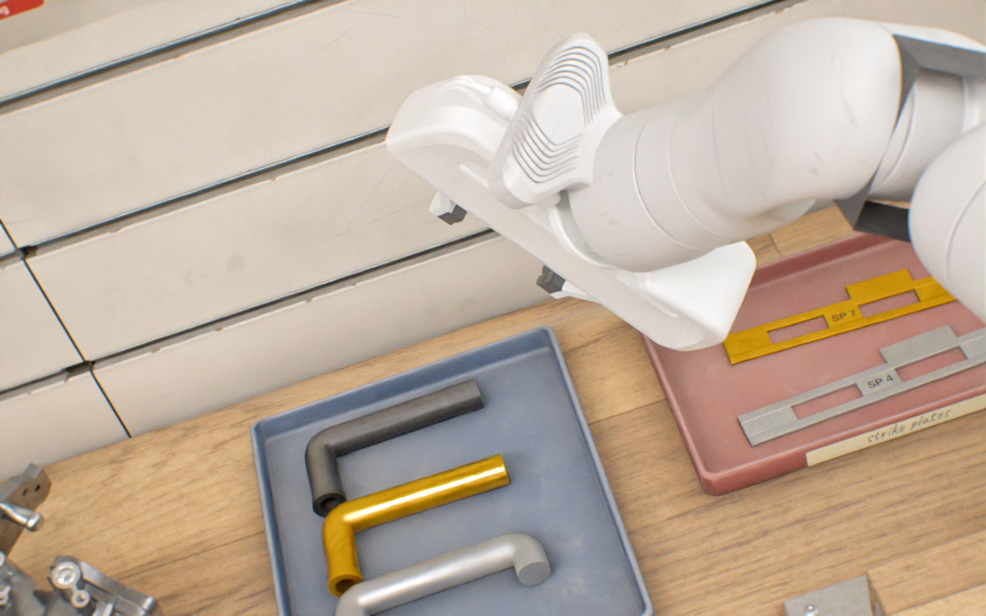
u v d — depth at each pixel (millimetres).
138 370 1087
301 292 1087
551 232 854
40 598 963
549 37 984
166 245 1025
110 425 1113
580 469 1004
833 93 628
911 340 1011
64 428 1106
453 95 800
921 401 980
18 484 1021
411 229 1058
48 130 953
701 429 1004
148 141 972
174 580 1024
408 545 995
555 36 984
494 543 957
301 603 984
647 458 1004
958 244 588
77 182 980
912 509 936
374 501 1000
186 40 946
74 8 906
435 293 1098
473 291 1104
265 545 1026
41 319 1042
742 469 958
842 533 936
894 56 638
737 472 958
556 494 996
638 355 1062
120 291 1041
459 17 962
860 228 659
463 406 1045
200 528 1048
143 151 976
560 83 785
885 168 645
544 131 775
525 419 1042
